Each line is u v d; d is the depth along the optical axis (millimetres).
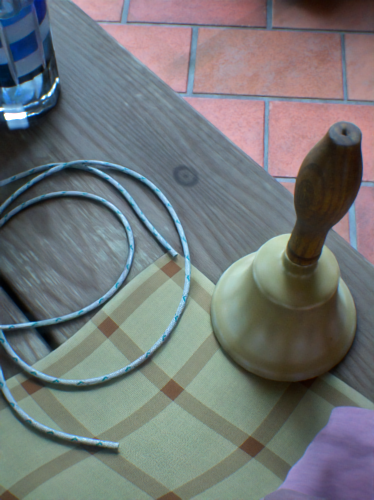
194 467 350
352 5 1739
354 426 351
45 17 413
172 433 359
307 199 277
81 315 394
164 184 438
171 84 1619
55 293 401
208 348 381
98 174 440
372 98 1585
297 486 334
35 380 374
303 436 356
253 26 1710
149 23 1726
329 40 1680
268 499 327
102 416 364
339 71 1629
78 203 432
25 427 362
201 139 455
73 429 361
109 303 396
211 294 397
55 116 468
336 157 256
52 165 443
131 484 346
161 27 1714
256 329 361
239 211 427
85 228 423
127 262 407
